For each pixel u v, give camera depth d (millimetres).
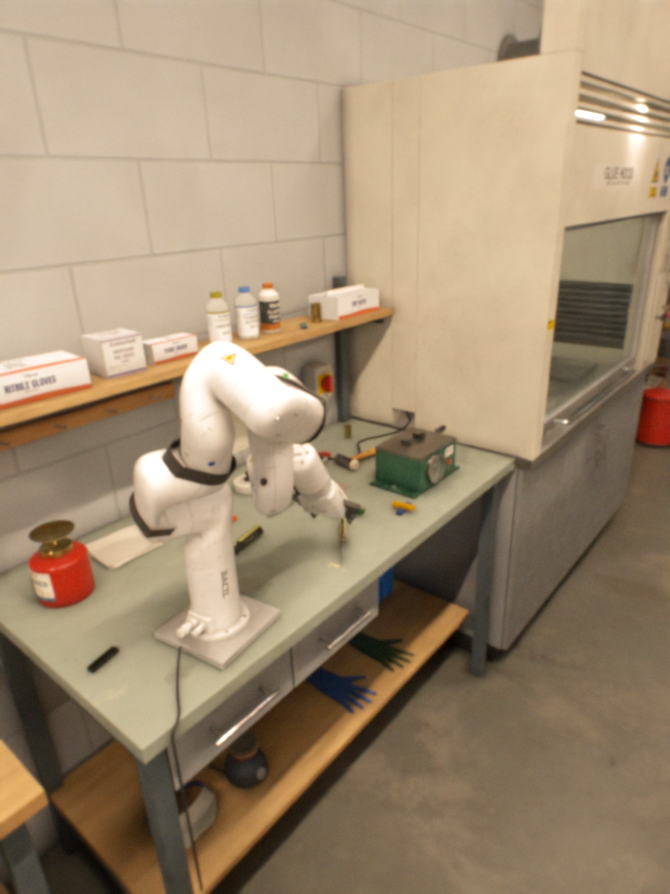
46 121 1284
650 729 2036
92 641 1199
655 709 2112
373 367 2221
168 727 997
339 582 1354
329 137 1942
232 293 1779
